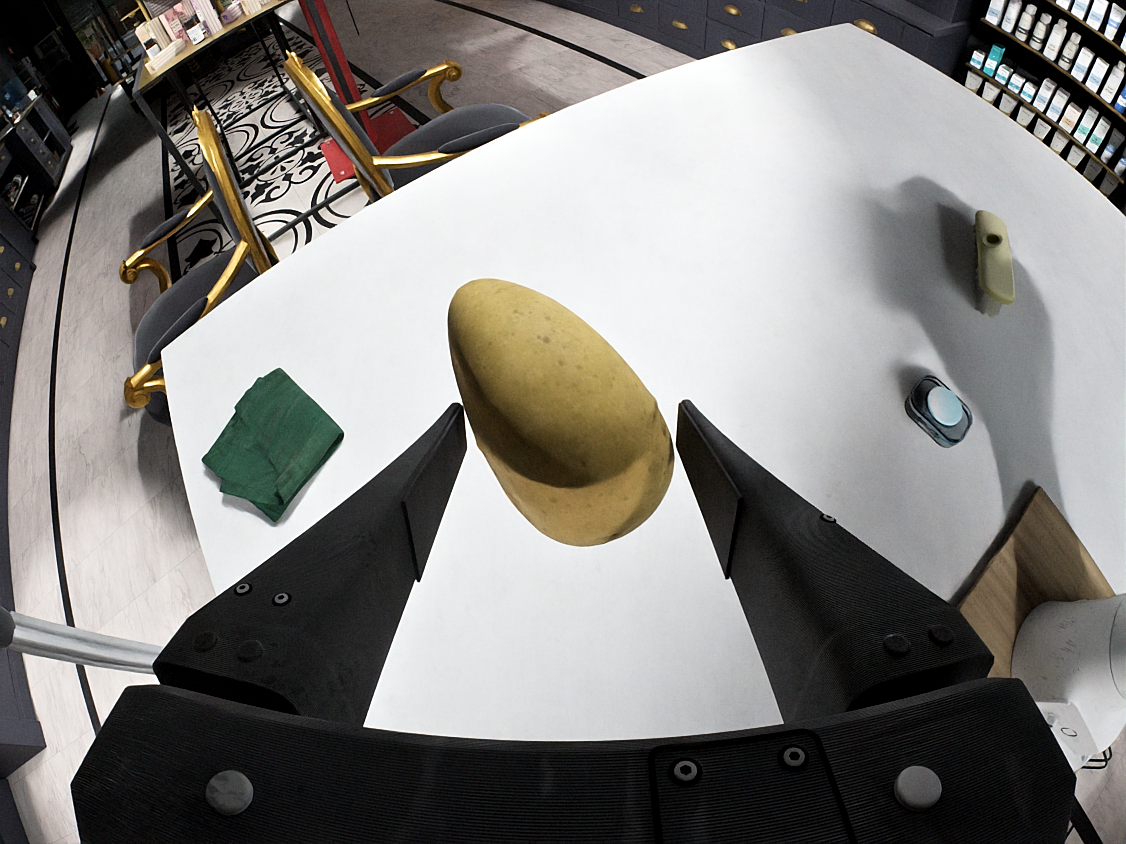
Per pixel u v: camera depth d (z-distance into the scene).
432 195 0.790
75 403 1.890
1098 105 1.107
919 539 0.468
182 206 2.494
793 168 0.744
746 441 0.545
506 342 0.158
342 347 0.665
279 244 2.122
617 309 0.642
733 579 0.118
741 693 0.430
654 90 0.883
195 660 0.061
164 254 2.287
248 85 3.274
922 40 1.358
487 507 0.544
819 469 0.520
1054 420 0.498
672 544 0.505
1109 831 0.624
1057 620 0.343
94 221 2.745
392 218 0.776
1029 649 0.359
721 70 0.912
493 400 0.159
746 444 0.543
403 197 0.798
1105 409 0.489
